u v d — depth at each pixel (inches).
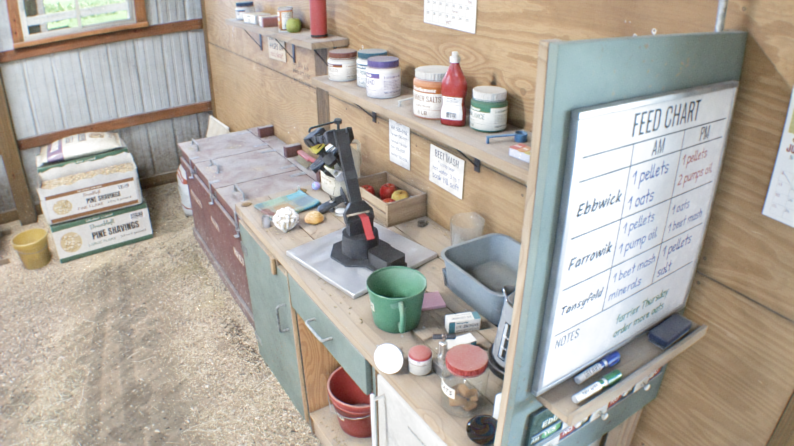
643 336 48.07
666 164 39.27
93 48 164.80
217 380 106.37
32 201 167.41
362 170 105.62
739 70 41.75
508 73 66.53
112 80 172.65
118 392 102.11
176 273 140.97
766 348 45.58
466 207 80.81
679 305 50.39
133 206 151.57
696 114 39.22
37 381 103.30
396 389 57.09
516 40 63.88
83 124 172.24
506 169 57.48
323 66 108.82
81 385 103.22
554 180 33.55
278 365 97.95
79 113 170.09
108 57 169.06
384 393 61.39
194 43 181.99
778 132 40.64
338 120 93.63
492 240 74.25
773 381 45.42
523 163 56.59
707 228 48.73
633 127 35.23
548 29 59.28
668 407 57.07
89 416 95.88
